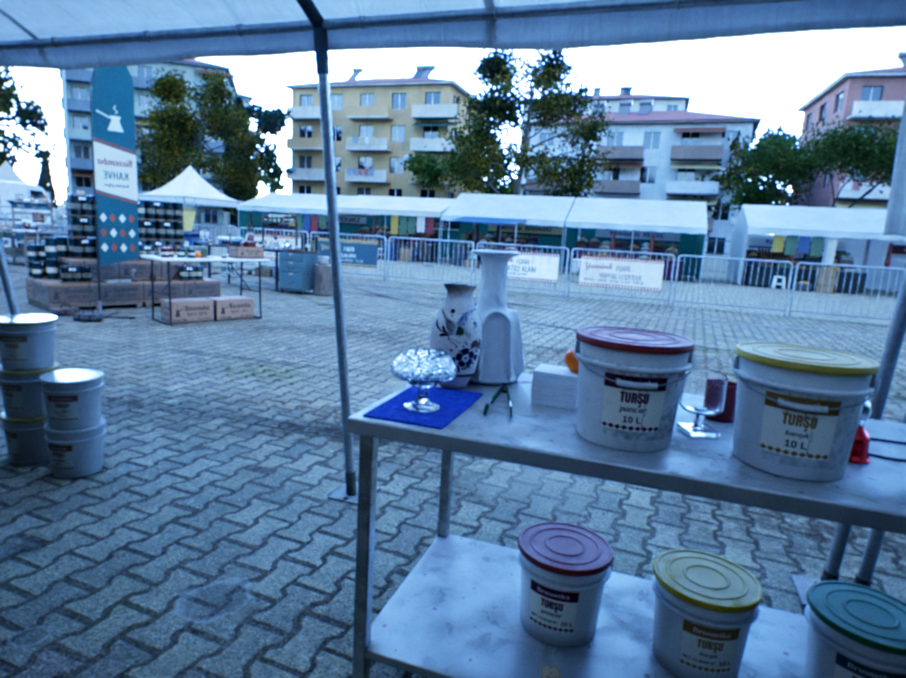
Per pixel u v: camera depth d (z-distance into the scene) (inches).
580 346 52.23
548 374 61.59
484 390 66.70
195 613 73.59
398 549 91.19
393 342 259.58
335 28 81.42
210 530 93.45
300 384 182.26
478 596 68.78
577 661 59.09
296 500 105.41
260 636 70.20
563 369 64.15
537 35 74.87
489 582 71.69
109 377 177.55
